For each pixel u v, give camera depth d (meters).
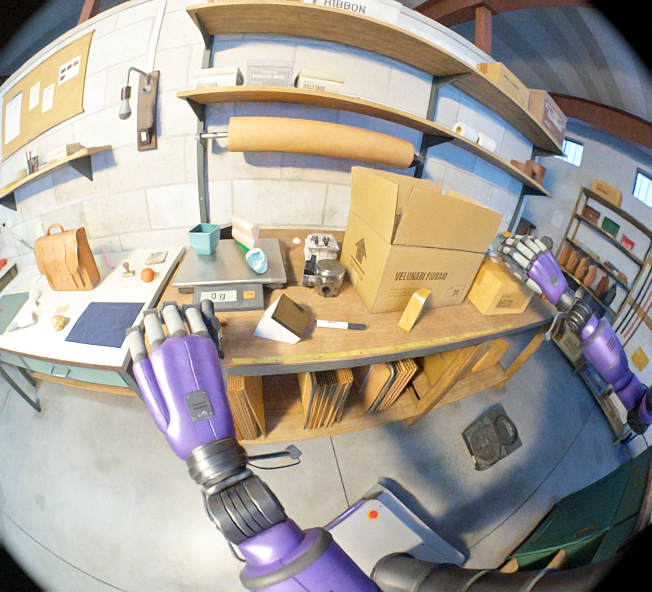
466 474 0.919
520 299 0.712
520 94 0.526
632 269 0.835
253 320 0.580
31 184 0.476
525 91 0.510
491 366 1.426
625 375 0.212
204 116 0.687
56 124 0.378
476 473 0.912
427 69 0.638
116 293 0.688
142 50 0.384
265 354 0.499
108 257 0.890
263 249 0.792
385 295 0.623
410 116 0.645
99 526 0.367
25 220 0.560
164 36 0.379
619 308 1.057
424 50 0.475
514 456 0.948
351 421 1.070
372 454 1.065
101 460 0.680
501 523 0.594
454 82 0.667
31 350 0.361
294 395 1.162
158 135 0.687
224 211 0.996
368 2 0.317
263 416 1.003
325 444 1.101
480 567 0.394
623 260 0.965
